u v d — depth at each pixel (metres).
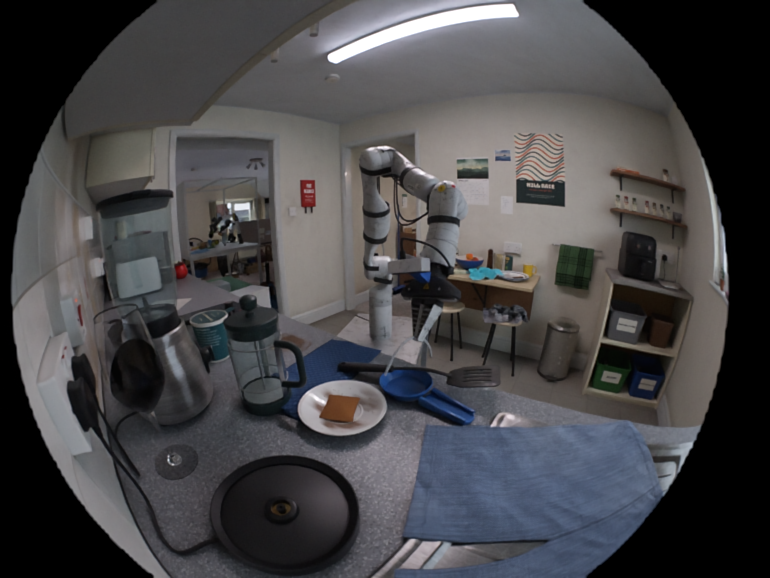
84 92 0.123
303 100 2.169
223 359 0.623
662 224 1.258
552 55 1.024
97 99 0.176
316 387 0.506
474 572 0.170
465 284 2.533
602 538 0.131
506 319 1.937
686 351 0.915
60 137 0.162
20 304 0.077
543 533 0.193
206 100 0.363
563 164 1.728
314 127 2.778
